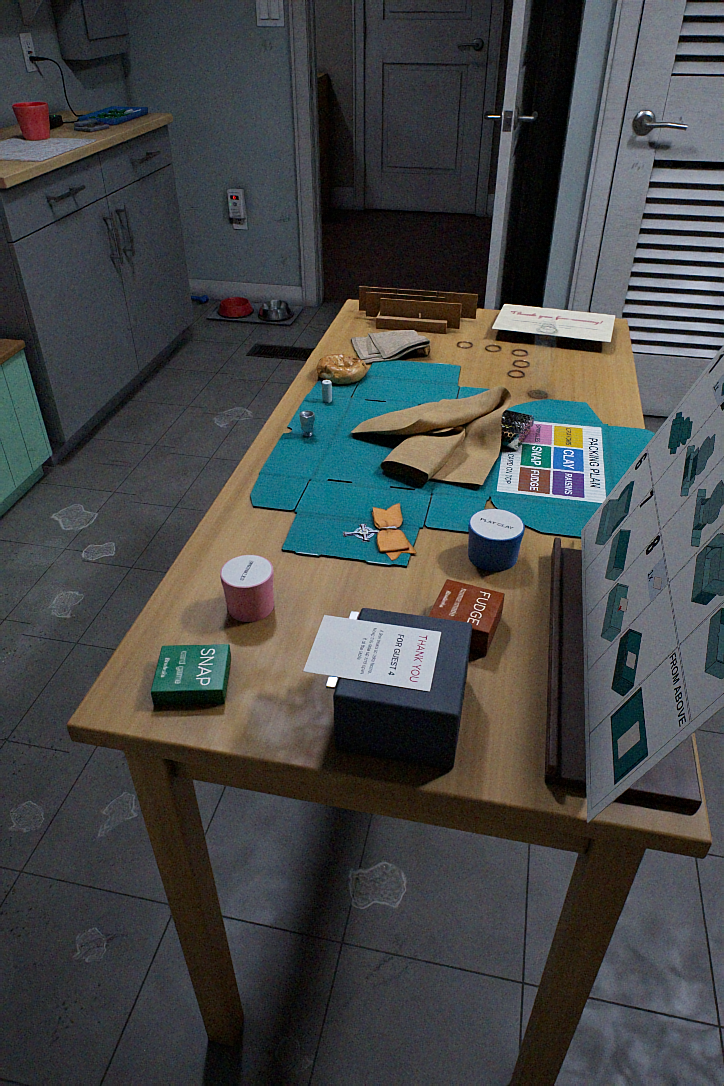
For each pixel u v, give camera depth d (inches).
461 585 33.34
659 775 26.52
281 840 58.04
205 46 126.92
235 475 43.17
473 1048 46.83
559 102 120.82
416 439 44.06
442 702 25.96
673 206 95.58
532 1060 39.06
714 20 84.48
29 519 91.96
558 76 118.85
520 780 26.94
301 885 55.19
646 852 57.09
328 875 55.79
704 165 101.74
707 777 62.31
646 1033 47.44
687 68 86.96
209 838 58.20
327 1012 48.49
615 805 26.12
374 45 184.36
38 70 110.00
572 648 31.45
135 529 90.21
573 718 28.54
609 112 90.30
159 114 112.75
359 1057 46.48
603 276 101.63
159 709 29.61
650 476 32.62
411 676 26.87
